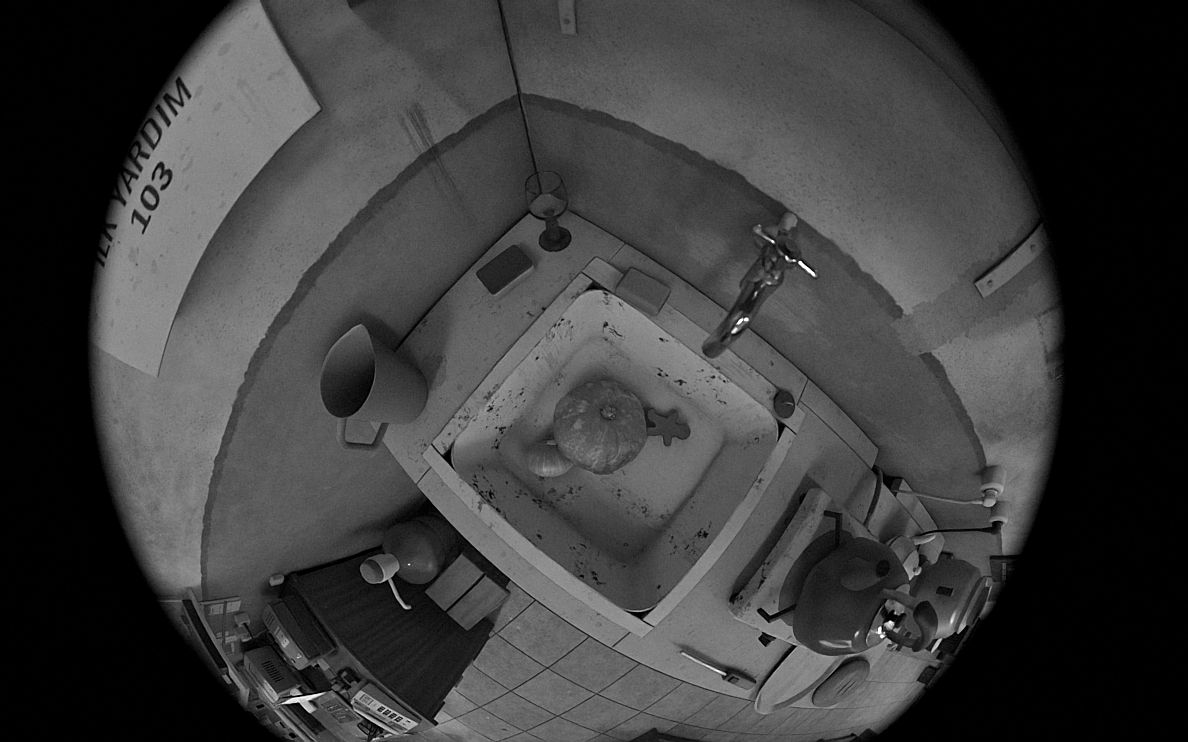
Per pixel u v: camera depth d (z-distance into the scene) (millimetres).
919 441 262
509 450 596
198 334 148
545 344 514
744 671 261
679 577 358
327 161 216
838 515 274
